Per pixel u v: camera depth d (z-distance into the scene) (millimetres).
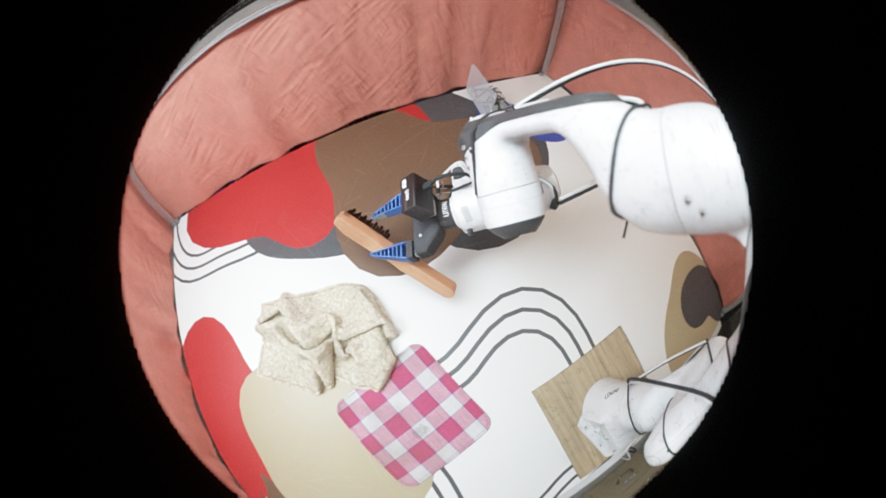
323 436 547
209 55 434
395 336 634
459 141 387
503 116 318
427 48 814
